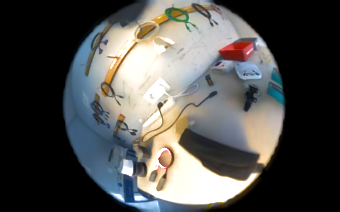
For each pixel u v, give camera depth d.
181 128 0.183
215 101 0.184
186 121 0.187
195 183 0.063
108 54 0.158
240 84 0.130
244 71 0.101
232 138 0.089
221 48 0.241
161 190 0.071
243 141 0.064
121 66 0.237
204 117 0.182
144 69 0.285
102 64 0.174
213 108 0.176
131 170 0.122
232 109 0.125
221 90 0.186
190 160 0.122
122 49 0.170
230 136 0.095
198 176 0.076
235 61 0.183
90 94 0.228
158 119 0.383
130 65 0.252
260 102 0.057
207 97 0.211
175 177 0.101
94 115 0.293
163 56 0.265
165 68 0.304
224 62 0.204
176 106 0.332
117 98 0.336
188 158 0.129
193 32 0.187
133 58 0.234
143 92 0.358
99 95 0.273
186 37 0.209
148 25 0.123
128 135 0.589
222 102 0.161
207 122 0.164
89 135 0.330
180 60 0.290
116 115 0.409
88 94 0.216
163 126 0.302
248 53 0.086
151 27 0.136
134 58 0.236
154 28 0.151
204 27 0.154
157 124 0.354
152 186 0.091
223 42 0.208
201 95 0.250
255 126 0.054
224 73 0.209
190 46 0.244
